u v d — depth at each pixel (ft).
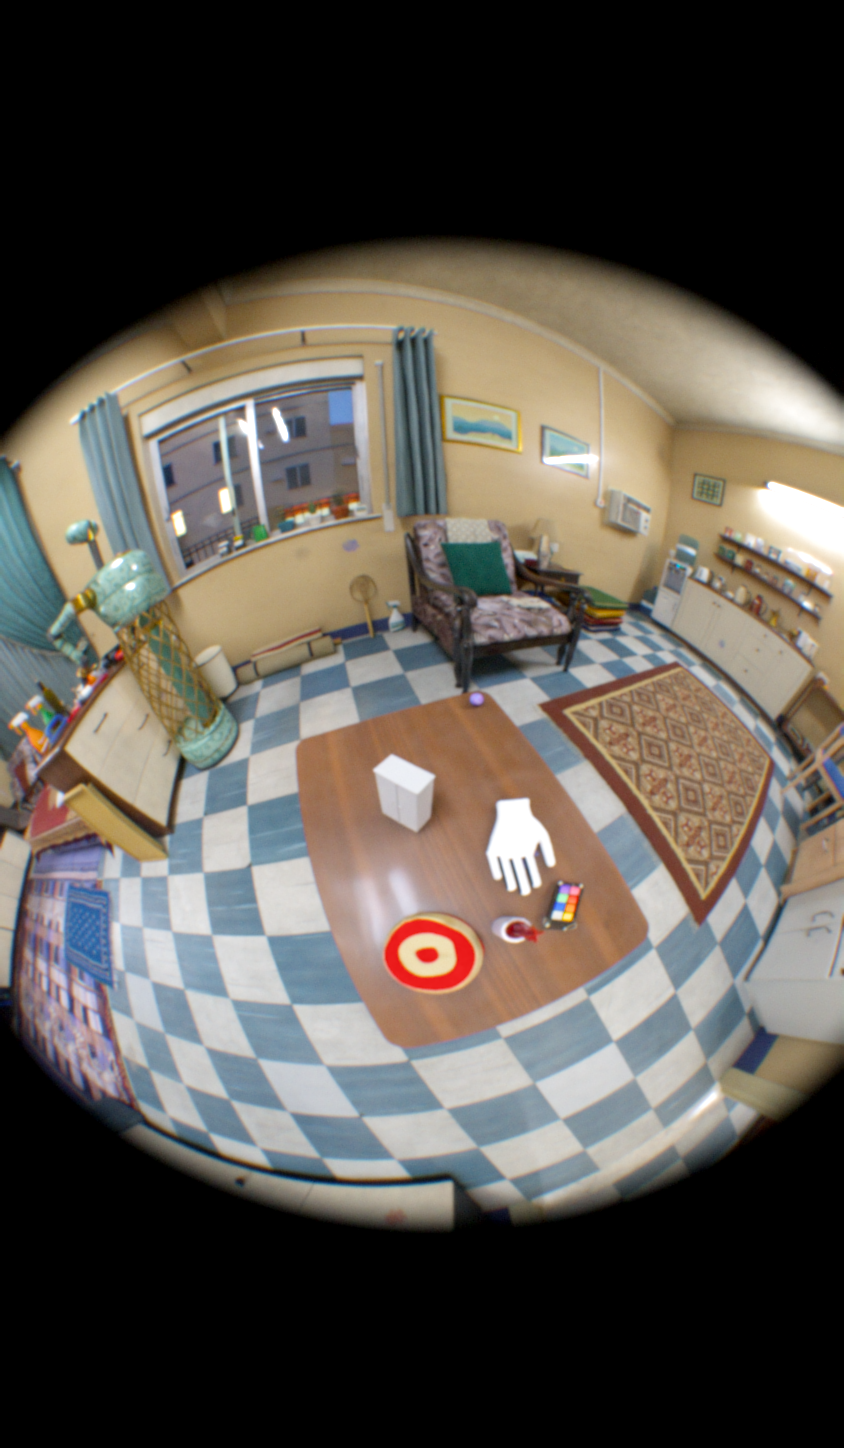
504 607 4.098
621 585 7.179
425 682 4.595
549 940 1.143
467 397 1.450
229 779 3.254
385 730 2.412
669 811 2.639
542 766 2.092
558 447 2.707
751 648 3.676
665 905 1.763
